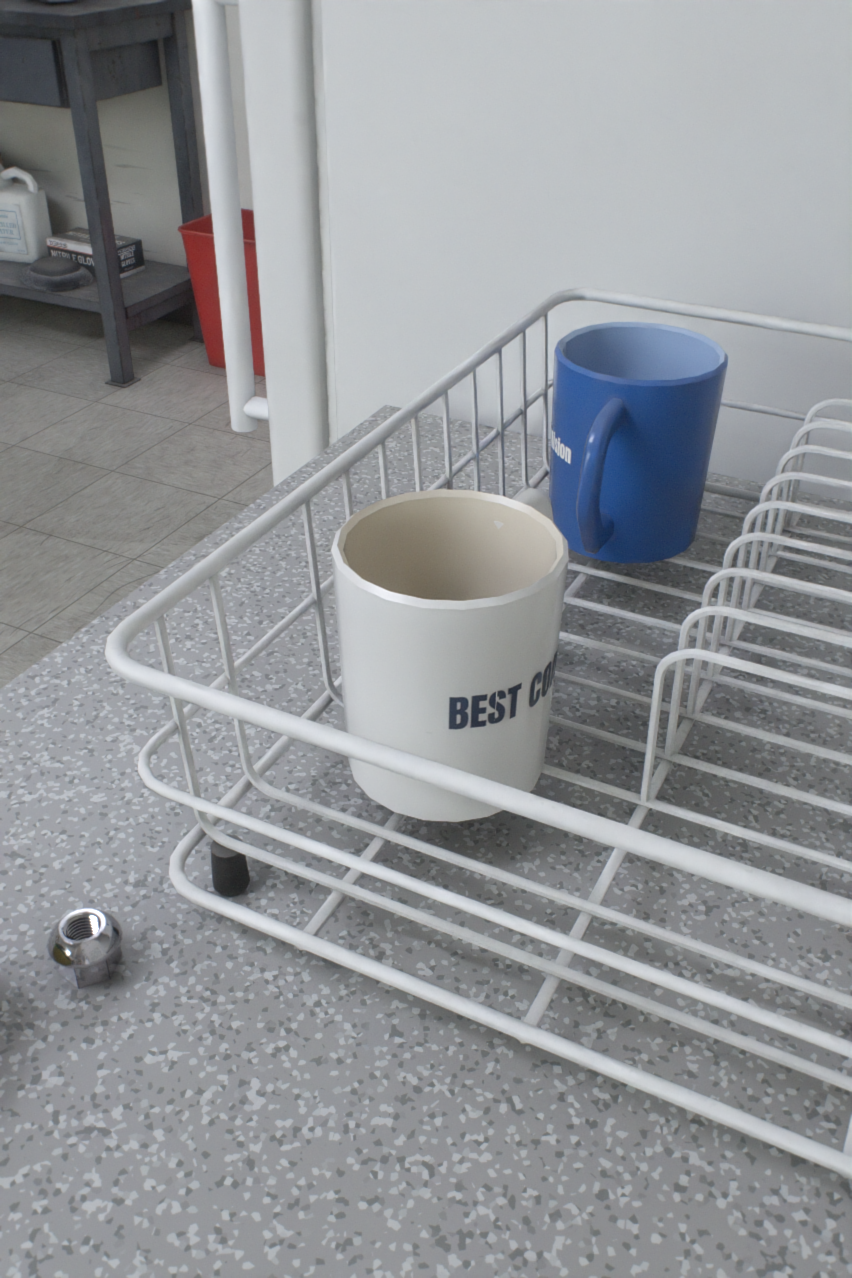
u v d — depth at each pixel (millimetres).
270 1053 377
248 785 449
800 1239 328
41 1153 348
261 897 433
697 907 429
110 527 2547
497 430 600
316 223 813
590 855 451
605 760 498
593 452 511
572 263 734
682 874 443
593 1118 358
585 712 525
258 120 784
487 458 740
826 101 625
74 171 3518
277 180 800
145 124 3322
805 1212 334
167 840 457
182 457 2836
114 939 397
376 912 427
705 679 512
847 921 269
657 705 412
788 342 698
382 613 384
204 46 813
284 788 482
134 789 482
